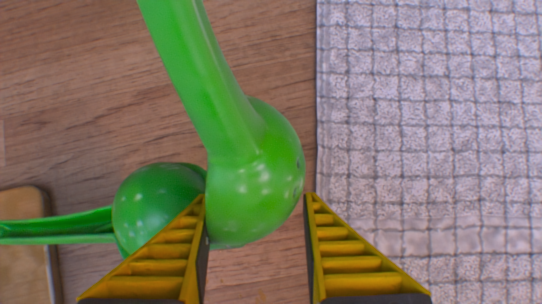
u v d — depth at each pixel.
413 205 0.477
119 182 0.502
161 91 0.520
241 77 0.518
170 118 0.513
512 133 0.485
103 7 0.544
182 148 0.506
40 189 0.493
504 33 0.507
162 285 0.202
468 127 0.489
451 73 0.502
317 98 0.504
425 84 0.501
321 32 0.518
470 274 0.460
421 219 0.474
